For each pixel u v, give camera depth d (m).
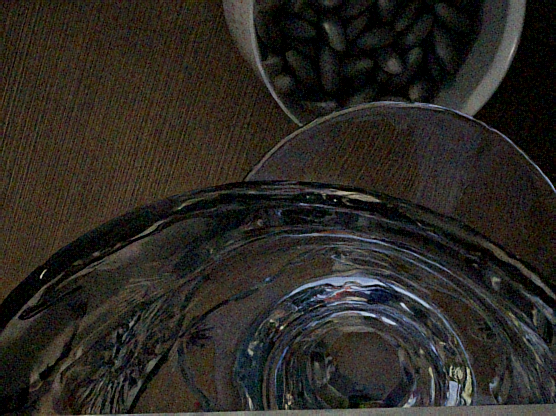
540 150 0.464
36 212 0.437
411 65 0.406
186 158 0.441
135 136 0.436
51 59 0.423
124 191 0.441
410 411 0.102
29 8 0.418
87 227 0.442
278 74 0.408
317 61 0.407
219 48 0.432
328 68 0.402
